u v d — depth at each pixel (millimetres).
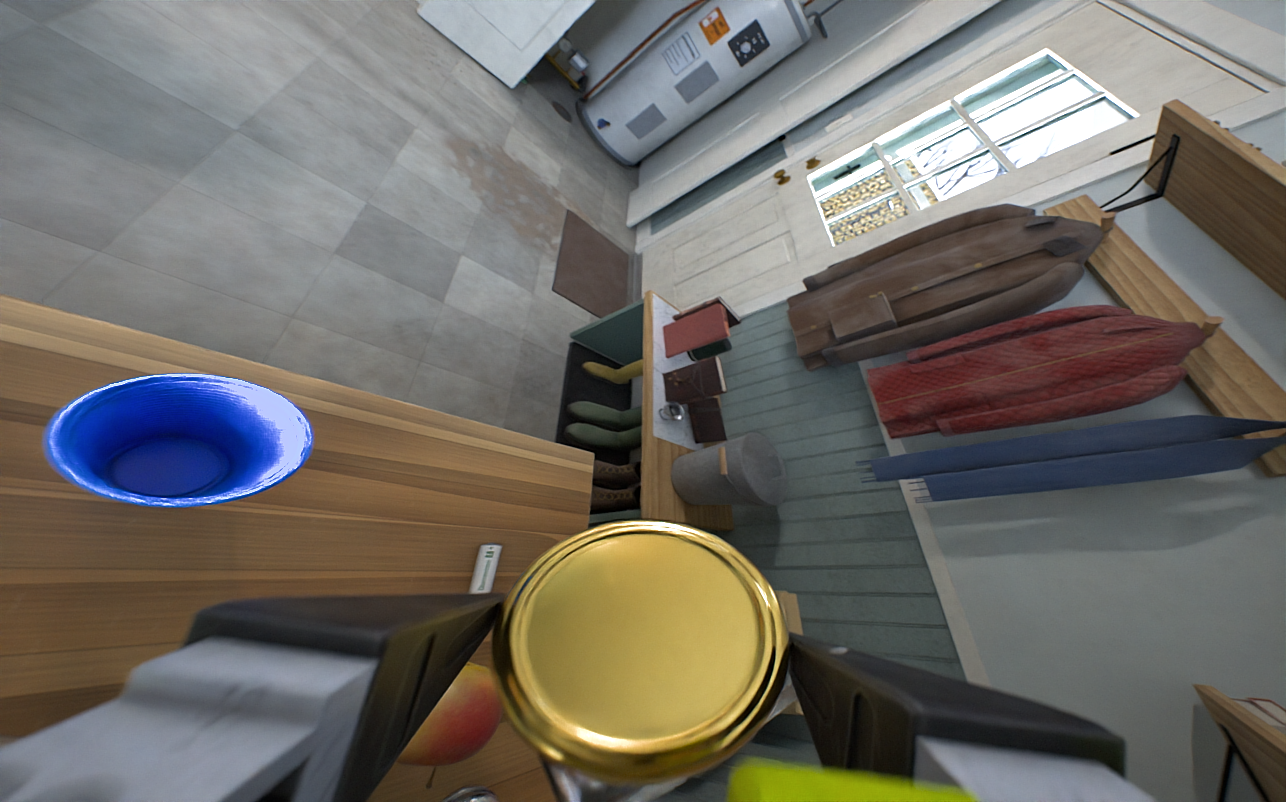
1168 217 1049
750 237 2000
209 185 1014
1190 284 968
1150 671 765
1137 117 1198
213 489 214
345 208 1256
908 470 1035
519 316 1635
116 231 861
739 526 1377
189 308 903
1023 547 941
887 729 60
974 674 893
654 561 109
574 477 419
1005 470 917
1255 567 747
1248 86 1071
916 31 1785
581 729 79
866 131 1842
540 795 290
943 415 1052
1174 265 1000
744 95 2652
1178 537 814
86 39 939
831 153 1917
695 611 98
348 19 1535
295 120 1239
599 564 108
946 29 1673
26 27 872
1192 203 987
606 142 2739
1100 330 916
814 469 1309
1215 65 1140
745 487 1066
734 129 2351
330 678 51
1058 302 1111
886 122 1793
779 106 2161
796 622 1070
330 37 1445
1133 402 851
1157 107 1178
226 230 1007
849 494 1215
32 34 875
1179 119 909
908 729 55
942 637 956
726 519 1365
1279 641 701
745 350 1699
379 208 1343
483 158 1821
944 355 1120
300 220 1145
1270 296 883
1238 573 754
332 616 61
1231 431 768
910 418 1093
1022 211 1127
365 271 1231
